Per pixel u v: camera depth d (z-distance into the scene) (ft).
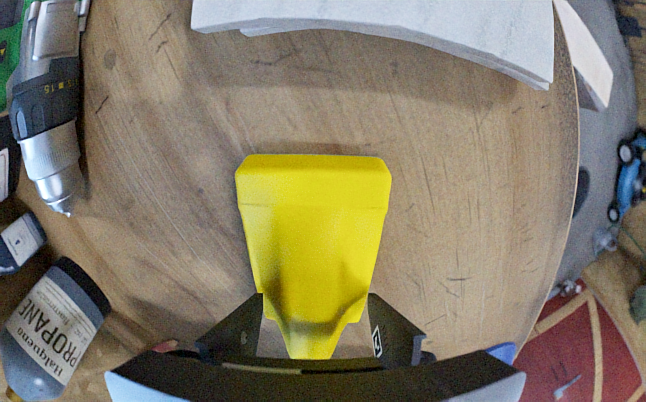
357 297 0.439
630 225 3.218
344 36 0.292
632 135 2.374
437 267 0.484
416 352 0.207
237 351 0.263
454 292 0.526
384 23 0.205
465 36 0.200
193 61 0.308
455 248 0.459
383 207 0.351
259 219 0.365
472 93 0.316
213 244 0.470
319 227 0.341
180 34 0.284
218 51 0.302
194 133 0.364
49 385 0.215
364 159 0.362
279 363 0.193
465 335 0.639
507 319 0.614
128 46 0.282
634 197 2.467
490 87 0.307
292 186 0.339
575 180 0.366
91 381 0.541
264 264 0.397
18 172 0.381
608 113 2.399
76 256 0.548
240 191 0.345
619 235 3.885
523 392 3.347
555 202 0.397
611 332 2.388
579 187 2.800
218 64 0.312
